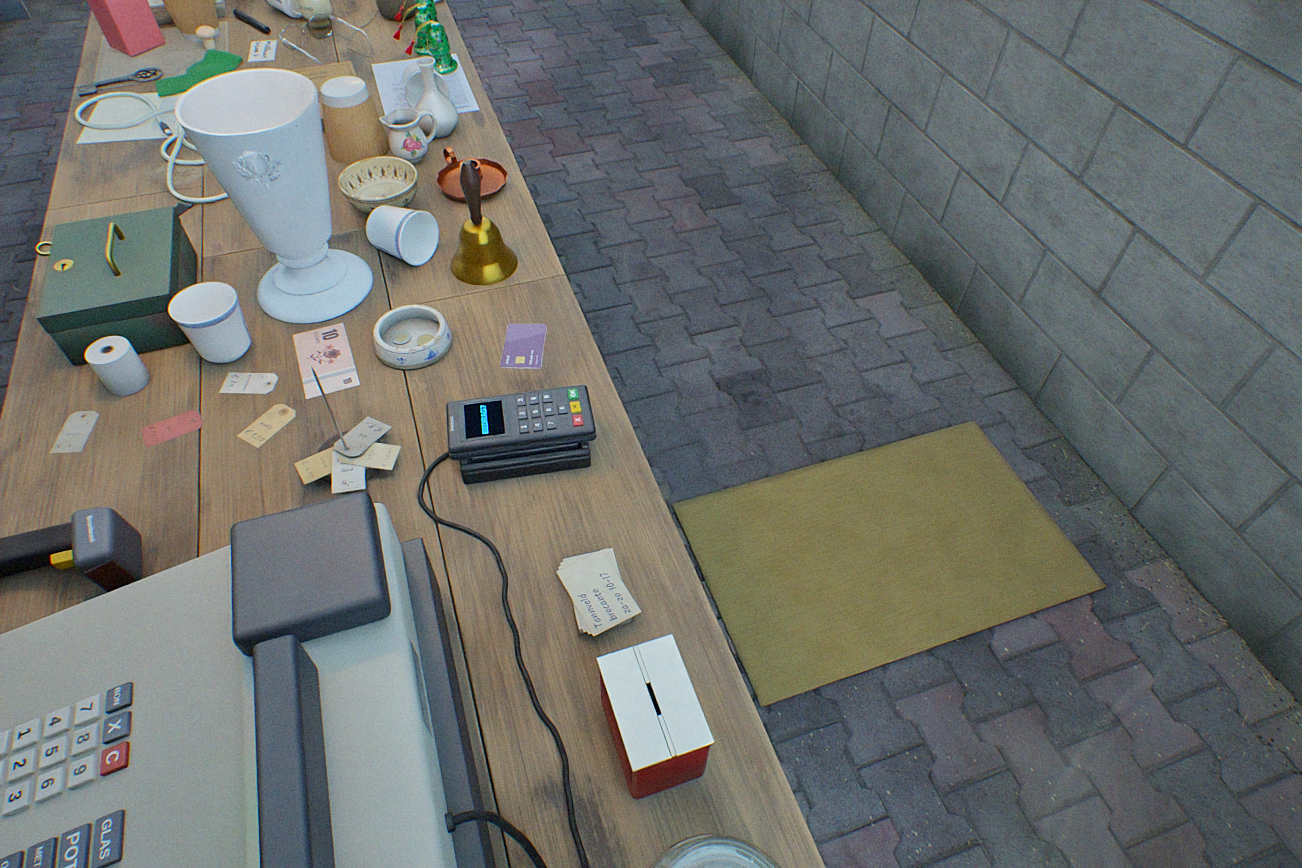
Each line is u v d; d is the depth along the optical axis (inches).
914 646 70.69
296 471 37.03
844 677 68.81
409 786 21.79
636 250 106.91
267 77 39.18
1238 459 68.27
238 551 24.92
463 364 41.74
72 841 21.65
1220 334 67.13
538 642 31.84
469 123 57.35
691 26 151.57
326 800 21.01
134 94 58.36
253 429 38.56
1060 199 79.85
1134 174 71.20
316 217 40.66
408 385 40.73
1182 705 68.15
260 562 24.69
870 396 90.76
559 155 121.77
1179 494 74.79
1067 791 63.42
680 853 27.05
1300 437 62.82
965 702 67.88
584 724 29.78
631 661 27.69
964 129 90.54
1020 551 77.30
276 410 39.37
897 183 104.99
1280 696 68.84
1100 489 82.86
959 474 83.21
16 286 99.69
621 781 28.50
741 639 70.76
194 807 21.79
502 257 46.02
